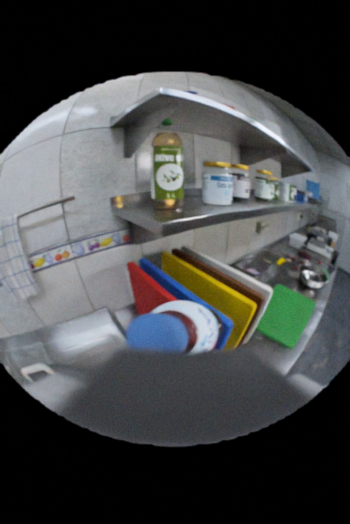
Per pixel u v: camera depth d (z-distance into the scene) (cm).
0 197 26.3
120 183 52.4
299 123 89.6
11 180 26.9
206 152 64.7
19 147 20.0
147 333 9.0
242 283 47.3
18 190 31.1
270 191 61.3
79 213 48.9
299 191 147.9
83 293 61.3
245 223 103.6
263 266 98.5
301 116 55.4
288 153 58.2
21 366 33.3
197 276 53.3
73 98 16.1
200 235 84.6
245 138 52.8
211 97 46.7
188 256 62.5
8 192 28.3
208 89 41.4
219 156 69.6
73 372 23.4
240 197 57.5
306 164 69.3
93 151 41.1
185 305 13.5
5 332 38.7
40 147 28.0
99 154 42.9
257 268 102.4
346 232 206.7
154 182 39.6
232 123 35.7
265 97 54.0
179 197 41.8
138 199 57.6
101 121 35.3
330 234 161.7
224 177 43.3
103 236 57.5
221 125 40.0
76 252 53.7
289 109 56.1
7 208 30.7
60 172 38.5
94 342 61.2
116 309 72.2
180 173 38.7
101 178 47.8
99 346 59.6
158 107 25.8
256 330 65.3
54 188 39.8
